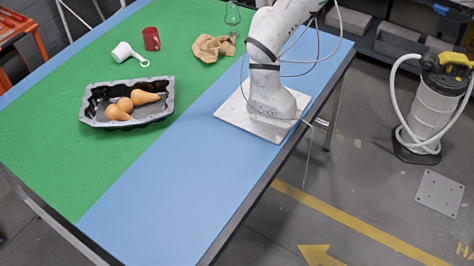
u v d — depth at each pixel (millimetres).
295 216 2080
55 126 1484
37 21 2837
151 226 1165
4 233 2024
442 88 1888
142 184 1277
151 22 2004
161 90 1589
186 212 1198
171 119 1486
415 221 2009
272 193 2191
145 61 1758
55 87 1660
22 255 1929
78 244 1760
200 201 1225
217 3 2116
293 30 1181
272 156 1343
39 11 2814
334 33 2931
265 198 2170
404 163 2295
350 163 2316
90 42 1905
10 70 2202
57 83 1680
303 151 2398
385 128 2506
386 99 2703
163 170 1316
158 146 1393
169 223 1171
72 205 1220
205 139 1409
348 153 2372
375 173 2254
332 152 2383
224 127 1448
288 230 2021
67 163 1348
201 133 1431
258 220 2073
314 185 2216
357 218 2049
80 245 1756
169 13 2062
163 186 1270
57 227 1825
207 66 1710
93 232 1150
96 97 1569
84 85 1658
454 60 1839
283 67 1687
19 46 2784
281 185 2226
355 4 3396
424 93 2014
